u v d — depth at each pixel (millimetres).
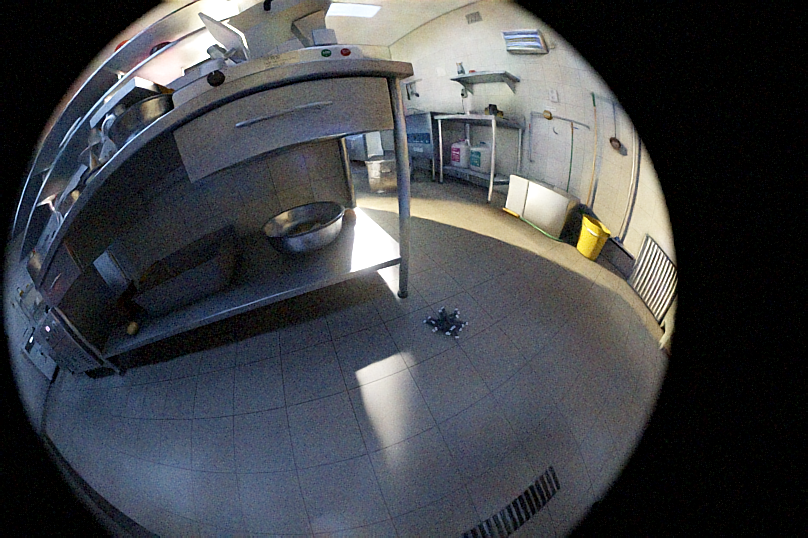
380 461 374
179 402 551
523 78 509
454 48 850
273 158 866
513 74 567
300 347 693
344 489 329
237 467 381
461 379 488
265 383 600
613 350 245
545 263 739
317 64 227
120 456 287
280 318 821
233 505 281
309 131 348
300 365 637
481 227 1112
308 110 315
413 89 1985
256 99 268
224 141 308
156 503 195
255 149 343
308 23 192
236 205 965
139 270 951
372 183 1892
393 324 697
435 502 253
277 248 729
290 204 1056
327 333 721
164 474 307
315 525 252
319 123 340
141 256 906
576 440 167
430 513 232
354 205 1090
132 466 278
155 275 753
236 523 234
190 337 821
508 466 248
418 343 617
